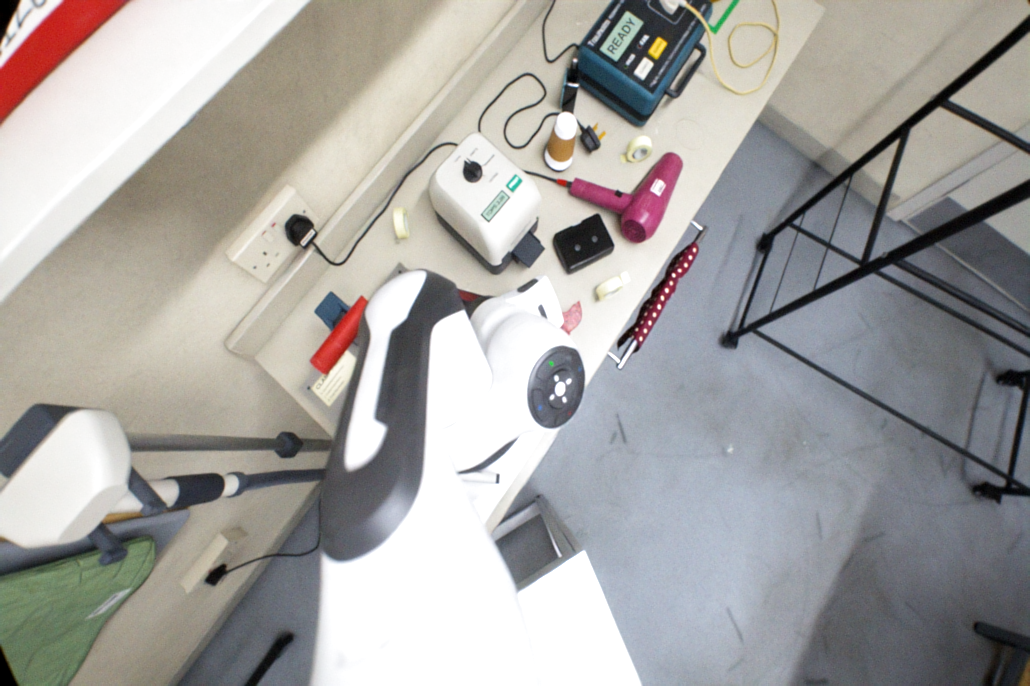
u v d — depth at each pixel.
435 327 0.305
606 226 0.859
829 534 1.609
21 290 0.434
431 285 0.323
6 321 0.437
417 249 0.833
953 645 1.542
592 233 0.821
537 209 0.755
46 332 0.477
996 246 1.729
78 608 0.632
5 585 0.515
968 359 1.781
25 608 0.545
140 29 0.256
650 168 0.892
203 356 0.695
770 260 1.848
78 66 0.249
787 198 1.917
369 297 0.808
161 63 0.252
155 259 0.535
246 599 1.489
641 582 1.548
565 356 0.340
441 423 0.342
